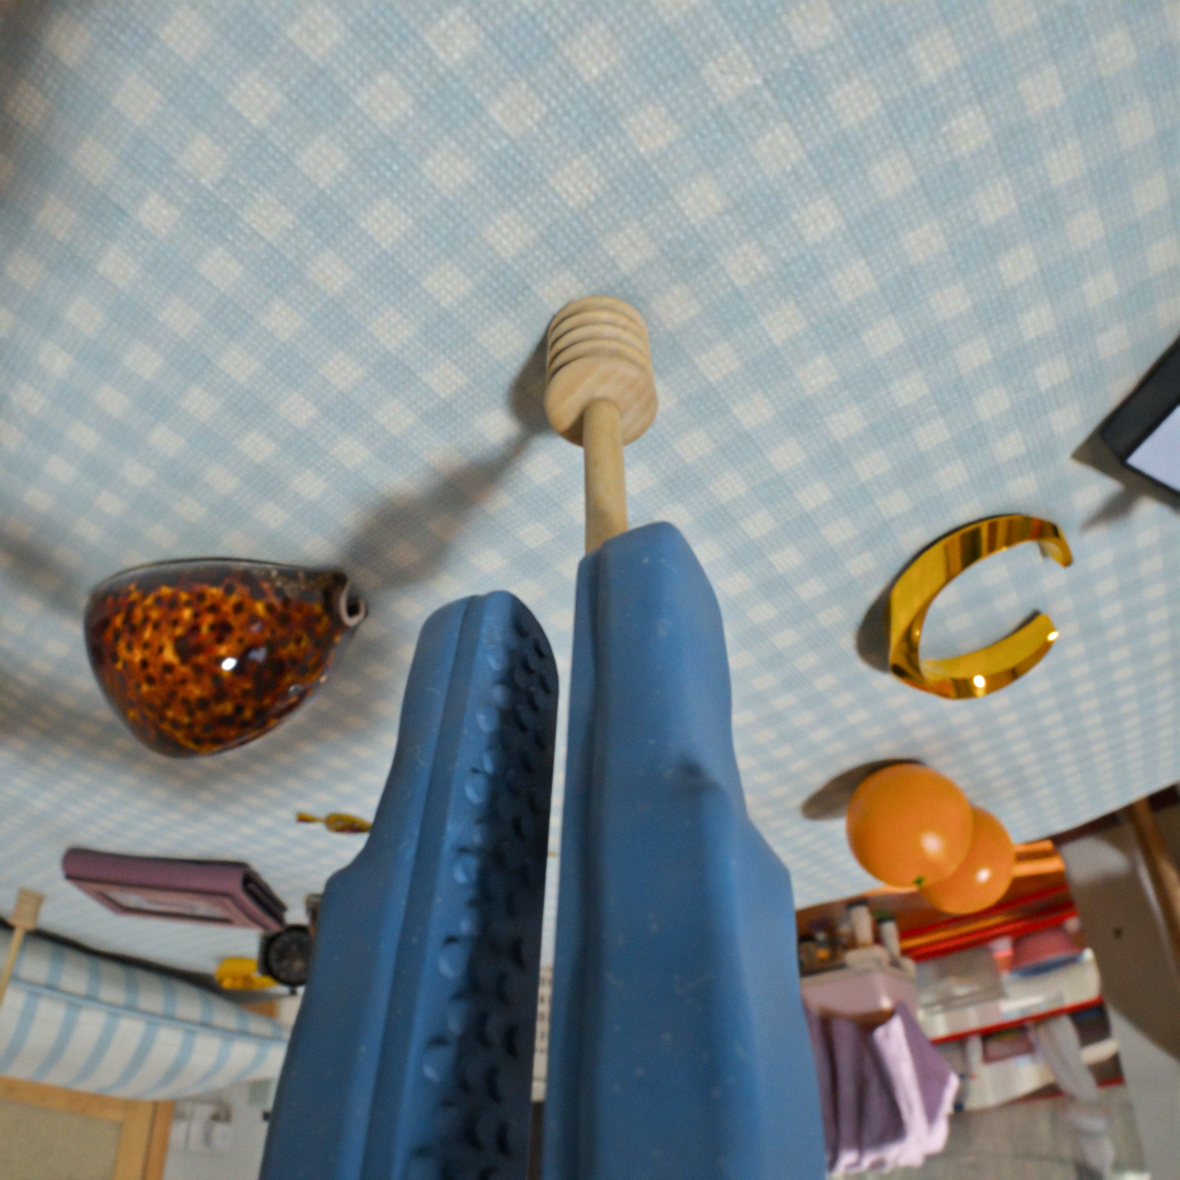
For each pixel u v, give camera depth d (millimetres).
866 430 168
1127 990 1438
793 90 112
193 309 140
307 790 306
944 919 2447
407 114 114
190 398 157
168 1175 982
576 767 61
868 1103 1781
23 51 97
